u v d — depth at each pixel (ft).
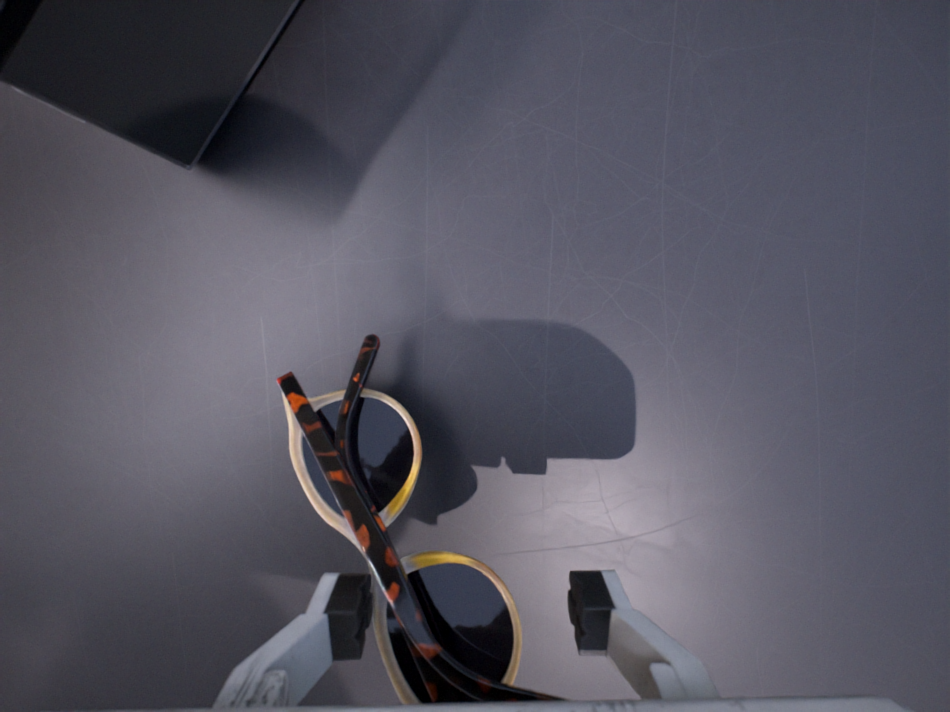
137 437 0.611
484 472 0.619
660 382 0.606
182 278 0.588
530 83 0.564
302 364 0.602
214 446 0.613
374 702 0.656
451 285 0.591
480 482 0.621
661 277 0.591
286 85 0.563
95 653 0.646
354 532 0.427
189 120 0.490
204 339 0.597
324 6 0.553
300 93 0.564
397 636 0.455
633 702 0.295
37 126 0.567
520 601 0.640
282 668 0.353
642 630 0.377
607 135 0.571
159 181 0.575
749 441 0.616
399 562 0.424
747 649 0.650
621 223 0.583
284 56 0.559
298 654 0.367
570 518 0.627
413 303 0.593
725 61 0.562
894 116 0.570
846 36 0.560
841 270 0.591
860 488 0.624
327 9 0.554
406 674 0.440
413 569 0.479
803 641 0.649
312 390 0.605
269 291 0.591
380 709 0.289
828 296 0.595
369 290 0.591
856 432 0.615
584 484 0.622
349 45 0.558
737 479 0.622
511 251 0.587
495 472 0.619
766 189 0.579
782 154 0.575
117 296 0.591
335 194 0.578
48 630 0.642
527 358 0.602
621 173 0.576
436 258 0.587
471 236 0.584
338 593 0.415
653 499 0.624
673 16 0.556
